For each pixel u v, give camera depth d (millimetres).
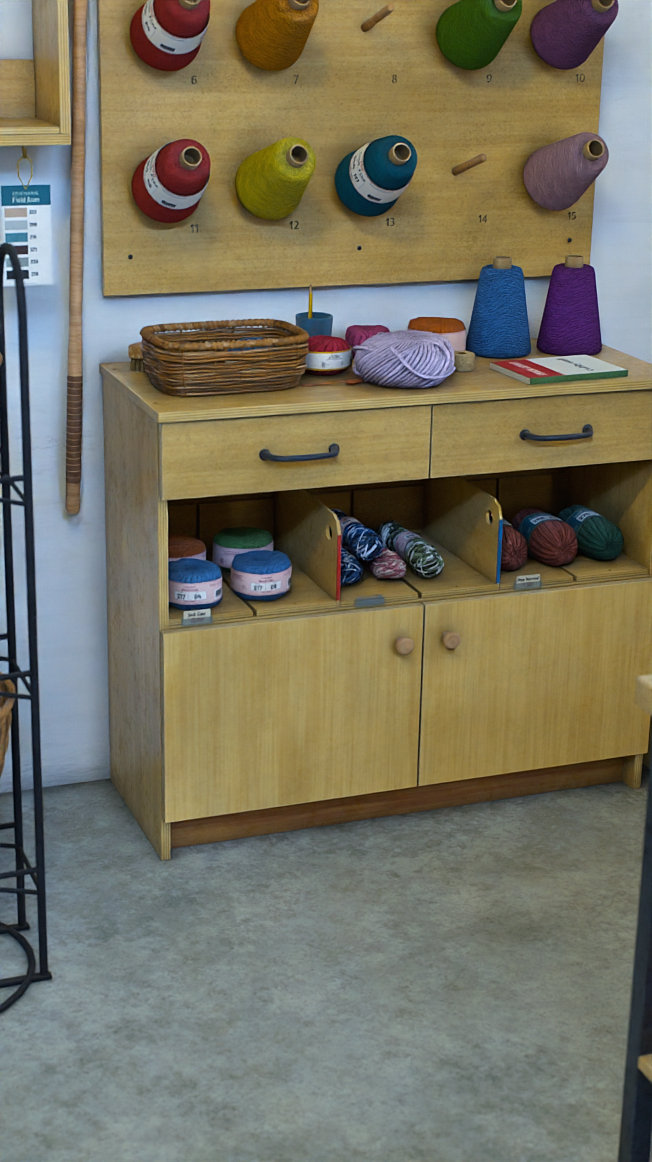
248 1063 2828
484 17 3350
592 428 3460
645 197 3804
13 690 2928
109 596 3629
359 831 3574
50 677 3665
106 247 3412
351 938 3189
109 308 3480
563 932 3223
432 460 3365
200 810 3418
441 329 3548
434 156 3583
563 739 3655
